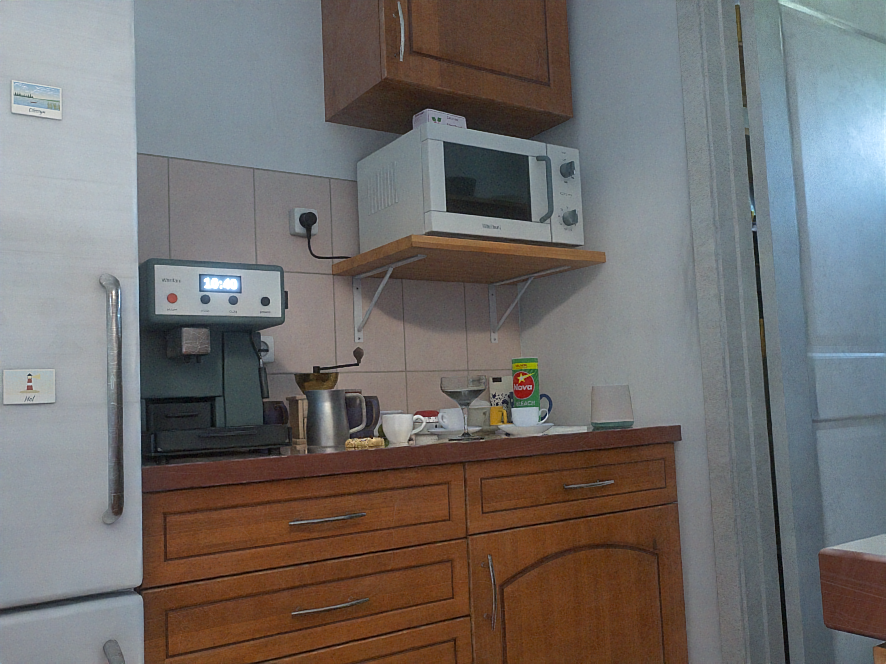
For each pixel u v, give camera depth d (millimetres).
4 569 1000
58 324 1060
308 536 1354
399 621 1432
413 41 1887
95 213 1098
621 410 1844
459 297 2272
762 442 1824
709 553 1825
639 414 2003
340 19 2023
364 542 1408
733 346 1797
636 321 2013
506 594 1570
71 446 1055
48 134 1074
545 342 2302
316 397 1557
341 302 2065
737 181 1842
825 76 2035
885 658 356
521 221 1917
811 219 1942
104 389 1084
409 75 1867
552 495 1654
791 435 1813
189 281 1394
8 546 1005
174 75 1887
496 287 2349
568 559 1664
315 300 2025
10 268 1034
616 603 1725
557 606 1635
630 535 1765
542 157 1941
